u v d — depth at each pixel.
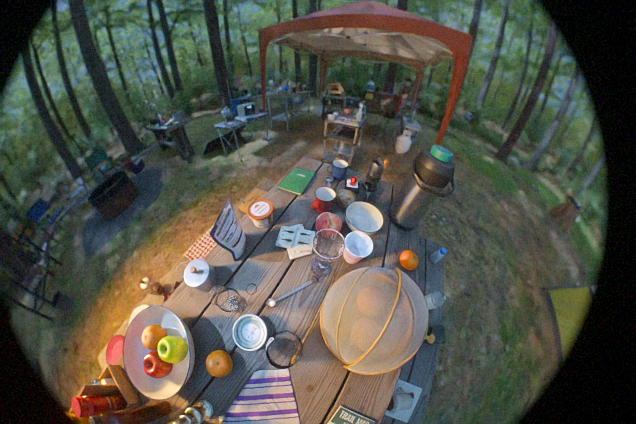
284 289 0.411
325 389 0.215
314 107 5.612
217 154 2.715
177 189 1.971
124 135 2.955
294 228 0.540
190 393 0.177
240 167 2.306
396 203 0.537
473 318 0.637
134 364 0.165
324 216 0.508
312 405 0.187
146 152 3.347
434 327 0.435
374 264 0.452
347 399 0.190
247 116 2.414
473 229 1.273
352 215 0.596
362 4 1.417
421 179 0.396
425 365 0.342
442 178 0.344
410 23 0.861
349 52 3.231
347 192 0.618
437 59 1.624
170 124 2.090
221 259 0.477
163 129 2.071
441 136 1.454
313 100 7.080
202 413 0.130
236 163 2.406
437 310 0.507
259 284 0.421
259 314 0.376
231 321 0.338
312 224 0.583
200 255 0.795
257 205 0.567
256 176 2.107
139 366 0.171
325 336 0.286
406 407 0.213
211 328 0.317
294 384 0.227
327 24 1.286
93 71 1.371
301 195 0.703
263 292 0.404
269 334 0.319
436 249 0.757
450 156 0.323
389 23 0.976
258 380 0.227
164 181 2.158
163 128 2.052
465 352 0.482
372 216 0.573
